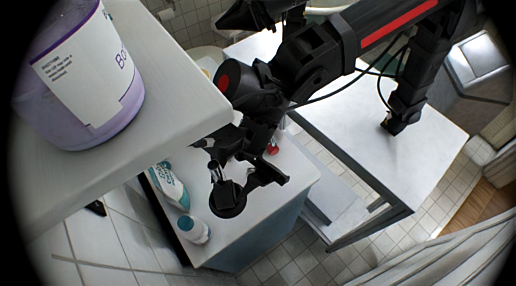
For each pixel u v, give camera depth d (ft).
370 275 3.532
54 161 0.482
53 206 0.429
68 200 0.443
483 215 4.468
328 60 0.907
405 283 2.179
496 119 4.973
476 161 5.163
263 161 1.178
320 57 0.877
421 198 1.725
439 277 1.788
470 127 4.197
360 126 2.080
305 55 0.897
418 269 2.410
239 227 1.716
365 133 2.041
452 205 4.615
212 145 0.897
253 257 3.553
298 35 0.948
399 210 1.817
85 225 0.785
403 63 6.984
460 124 4.161
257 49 2.656
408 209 1.712
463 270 1.550
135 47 0.692
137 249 1.102
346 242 3.137
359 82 2.375
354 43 0.880
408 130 2.059
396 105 1.747
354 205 4.164
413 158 1.908
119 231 1.034
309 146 5.392
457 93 3.599
